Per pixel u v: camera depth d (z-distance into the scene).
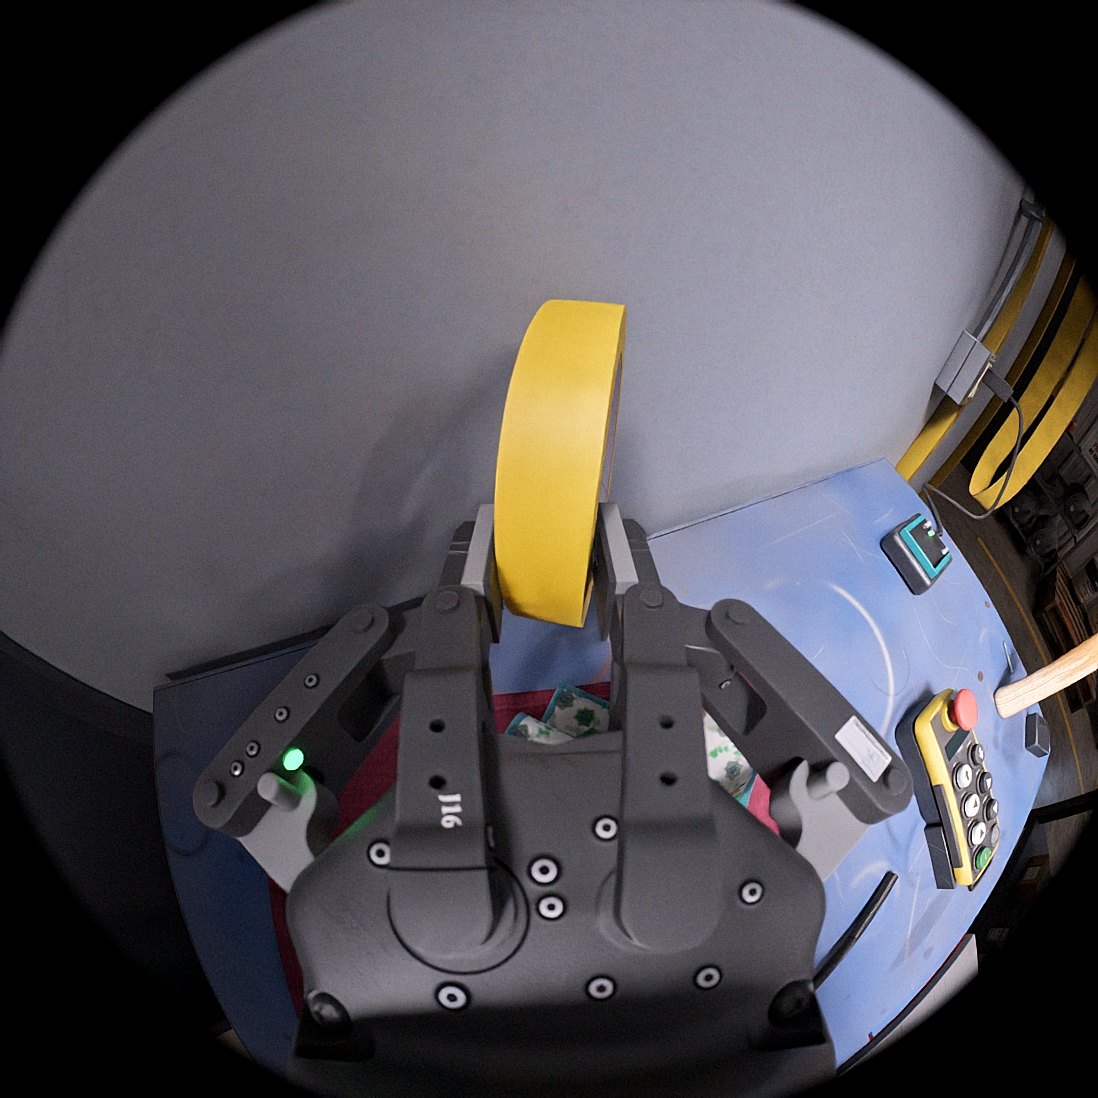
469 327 0.137
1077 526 0.935
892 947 0.091
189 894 0.101
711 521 0.314
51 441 0.056
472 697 0.054
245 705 0.200
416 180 0.080
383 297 0.111
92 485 0.086
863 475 0.375
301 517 0.175
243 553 0.172
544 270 0.127
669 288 0.150
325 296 0.100
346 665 0.063
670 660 0.065
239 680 0.210
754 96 0.064
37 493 0.060
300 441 0.142
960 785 0.129
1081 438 0.870
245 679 0.211
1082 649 0.092
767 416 0.265
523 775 0.050
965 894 0.091
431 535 0.232
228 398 0.108
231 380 0.104
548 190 0.098
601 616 0.097
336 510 0.183
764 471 0.338
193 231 0.053
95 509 0.094
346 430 0.150
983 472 0.434
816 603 0.270
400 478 0.186
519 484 0.081
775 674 0.061
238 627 0.217
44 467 0.058
